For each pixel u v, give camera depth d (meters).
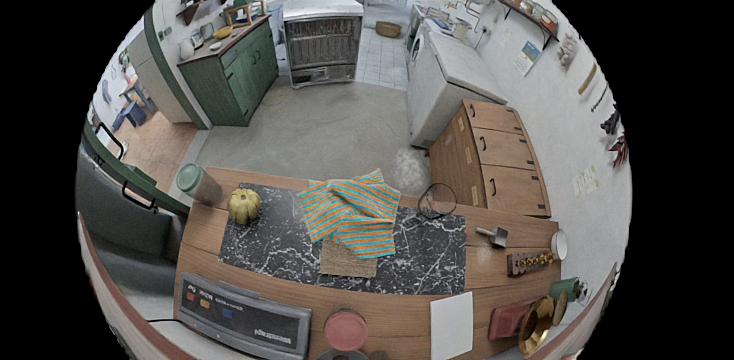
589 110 0.326
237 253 0.456
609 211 0.241
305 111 1.798
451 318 0.432
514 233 0.562
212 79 1.078
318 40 1.418
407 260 0.498
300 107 1.815
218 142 1.577
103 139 1.411
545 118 0.713
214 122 1.597
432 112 1.291
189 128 1.620
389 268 0.486
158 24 0.348
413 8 1.914
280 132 1.673
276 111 1.772
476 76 1.027
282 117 1.746
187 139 1.563
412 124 1.676
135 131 1.552
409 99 1.871
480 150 0.877
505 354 0.365
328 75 1.867
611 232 0.203
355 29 1.384
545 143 0.739
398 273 0.483
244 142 1.600
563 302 0.327
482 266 0.507
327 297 0.444
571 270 0.442
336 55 1.636
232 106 1.391
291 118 1.748
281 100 1.840
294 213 0.518
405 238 0.521
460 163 1.089
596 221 0.336
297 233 0.498
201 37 0.942
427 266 0.496
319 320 0.418
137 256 0.672
